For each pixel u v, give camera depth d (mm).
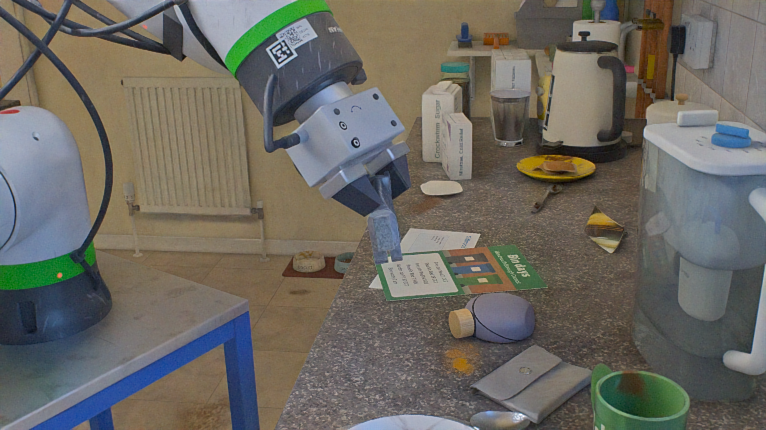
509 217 1270
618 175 1467
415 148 1680
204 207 3399
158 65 3297
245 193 3357
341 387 811
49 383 823
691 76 1667
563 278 1047
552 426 739
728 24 1404
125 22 701
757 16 1246
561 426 739
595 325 923
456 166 1456
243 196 3360
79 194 916
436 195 1383
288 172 3377
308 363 857
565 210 1295
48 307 904
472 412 764
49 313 905
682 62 1753
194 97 3238
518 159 1583
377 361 857
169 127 3304
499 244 1164
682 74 1750
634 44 2451
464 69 1790
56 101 3416
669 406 668
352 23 3128
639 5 2379
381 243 645
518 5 3018
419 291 1016
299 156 673
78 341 906
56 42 3326
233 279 3266
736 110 1344
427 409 770
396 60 3153
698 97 1604
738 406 763
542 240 1175
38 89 3409
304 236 3467
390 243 645
